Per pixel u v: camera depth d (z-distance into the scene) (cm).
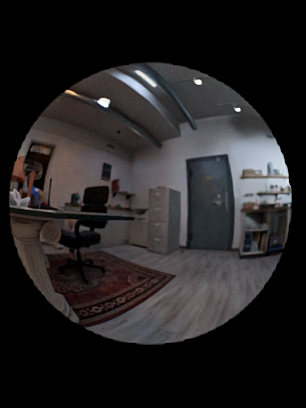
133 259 191.0
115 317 50.4
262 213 154.7
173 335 32.6
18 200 20.2
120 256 200.7
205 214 243.5
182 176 284.2
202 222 245.7
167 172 309.8
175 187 293.0
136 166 378.2
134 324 45.8
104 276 116.3
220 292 74.5
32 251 31.1
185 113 208.5
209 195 241.7
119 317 51.8
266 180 156.0
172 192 245.4
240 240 172.0
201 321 42.1
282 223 104.7
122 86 123.5
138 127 241.5
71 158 222.1
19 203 19.3
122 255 207.5
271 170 137.9
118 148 343.5
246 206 159.1
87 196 155.0
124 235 286.9
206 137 248.8
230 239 202.0
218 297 67.4
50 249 151.9
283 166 112.4
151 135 298.4
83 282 90.6
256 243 130.5
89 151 262.0
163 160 320.3
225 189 220.2
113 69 83.8
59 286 65.3
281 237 99.3
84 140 242.5
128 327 41.6
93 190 154.4
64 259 133.1
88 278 102.3
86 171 259.7
